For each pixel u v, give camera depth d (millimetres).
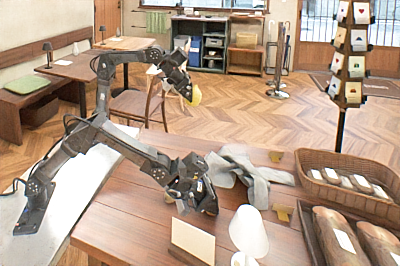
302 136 2182
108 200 775
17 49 2489
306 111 2635
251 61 4097
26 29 2654
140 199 783
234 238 550
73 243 654
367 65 3566
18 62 2499
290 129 2310
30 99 2152
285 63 3954
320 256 612
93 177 908
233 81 3626
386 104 2714
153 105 2071
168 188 666
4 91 2216
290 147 2035
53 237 671
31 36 2725
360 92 1629
